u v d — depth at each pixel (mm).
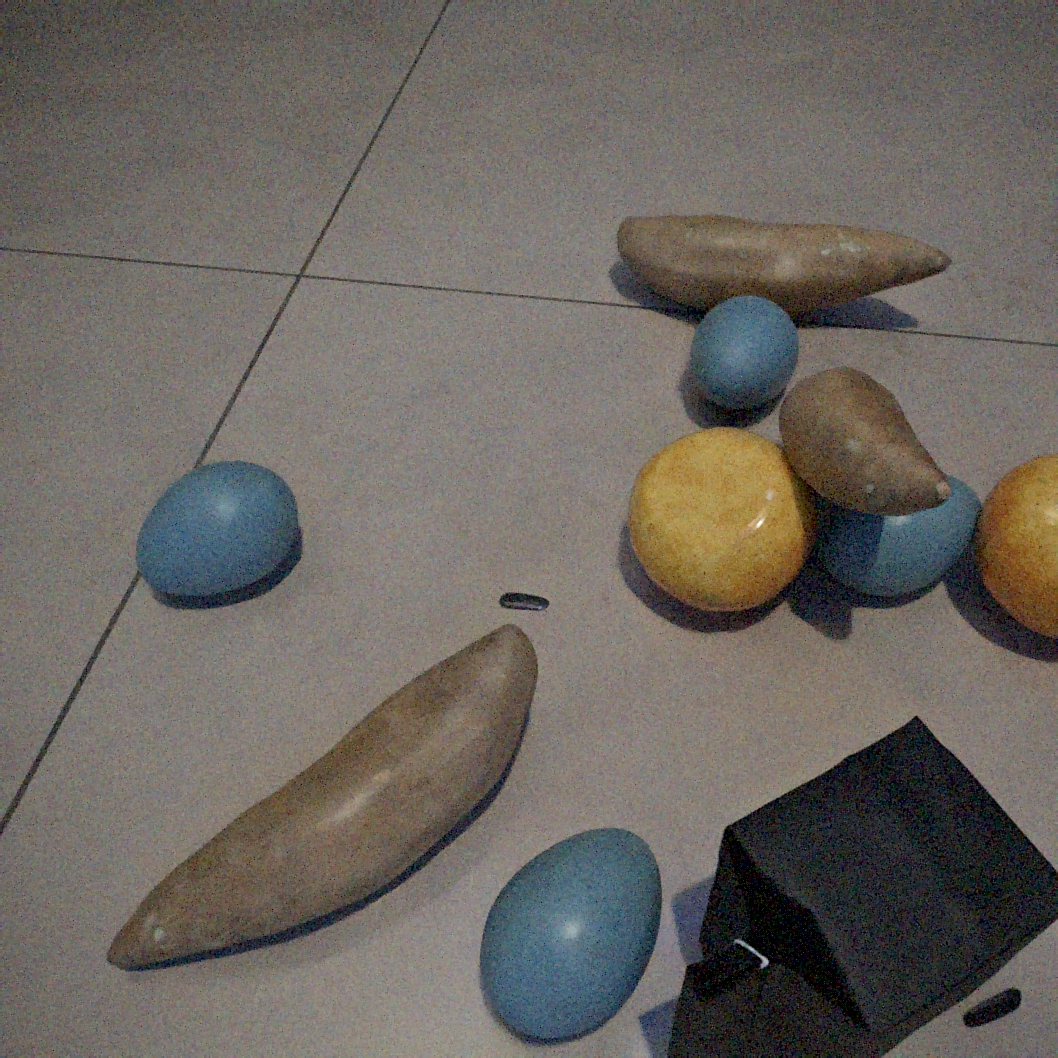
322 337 601
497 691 389
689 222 576
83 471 532
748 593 438
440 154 726
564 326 609
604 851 350
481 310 617
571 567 495
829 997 283
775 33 845
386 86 786
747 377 514
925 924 287
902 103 775
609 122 755
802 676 458
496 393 572
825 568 496
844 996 278
